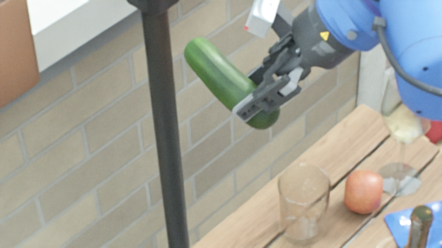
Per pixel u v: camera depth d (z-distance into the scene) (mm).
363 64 2096
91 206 1606
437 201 1399
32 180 1455
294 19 1087
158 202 1760
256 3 1062
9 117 1349
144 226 1763
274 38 1793
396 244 1344
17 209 1460
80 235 1622
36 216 1505
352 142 1494
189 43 1174
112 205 1652
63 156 1486
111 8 1345
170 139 1448
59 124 1442
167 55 1338
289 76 1075
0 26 1074
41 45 1272
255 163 1970
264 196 1420
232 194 1959
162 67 1347
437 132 2068
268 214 1395
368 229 1366
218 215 1957
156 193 1741
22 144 1399
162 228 1815
